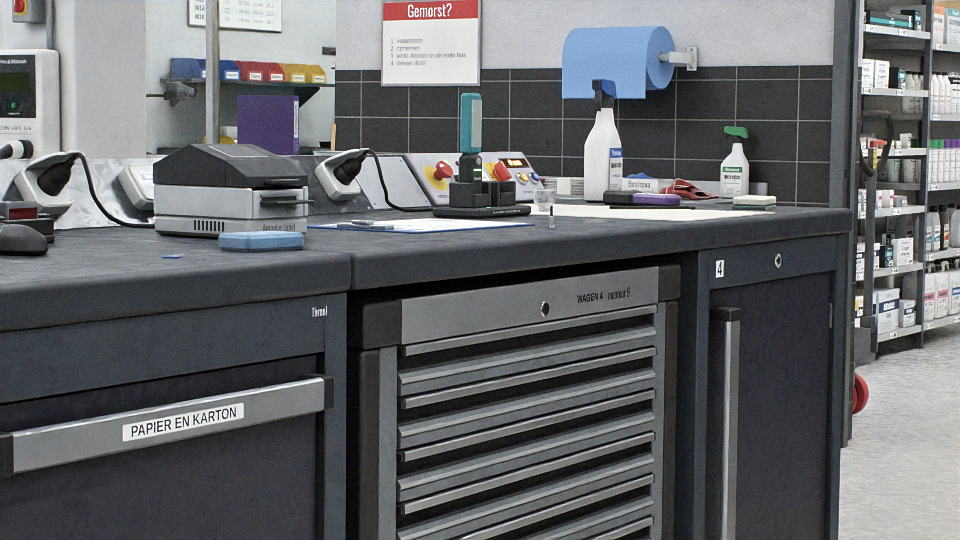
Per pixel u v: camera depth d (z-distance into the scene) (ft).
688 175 22.632
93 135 22.158
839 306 12.341
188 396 6.987
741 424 11.220
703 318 10.608
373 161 11.615
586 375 9.701
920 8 31.413
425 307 8.279
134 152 22.760
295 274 7.366
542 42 23.704
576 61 22.365
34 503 6.356
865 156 31.848
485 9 24.156
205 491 7.100
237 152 8.614
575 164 23.518
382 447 8.092
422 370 8.321
